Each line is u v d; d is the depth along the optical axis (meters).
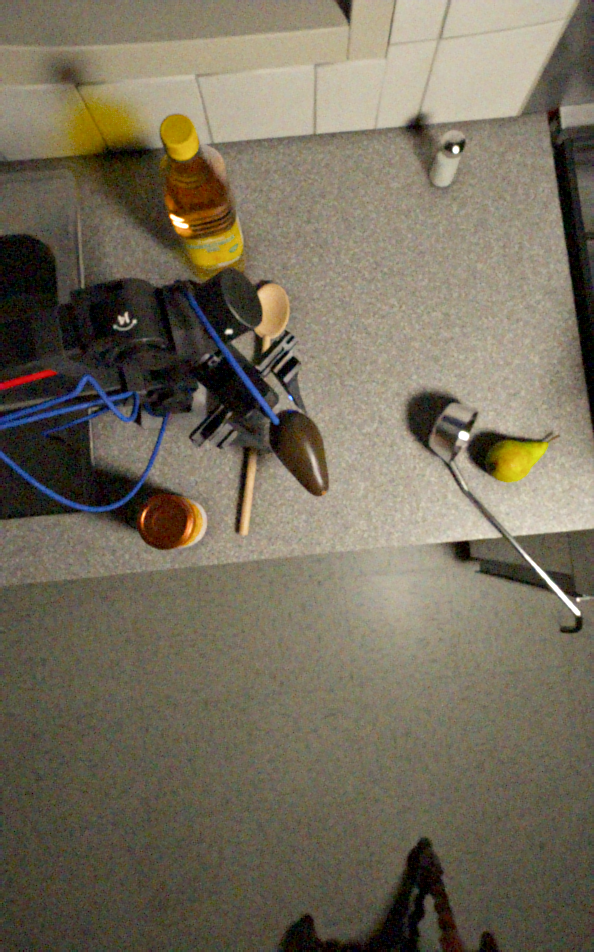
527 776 1.654
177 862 1.629
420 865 1.629
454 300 0.852
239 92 0.778
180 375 0.693
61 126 0.809
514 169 0.872
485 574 1.473
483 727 1.667
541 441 0.831
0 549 0.815
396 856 1.632
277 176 0.871
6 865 1.630
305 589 1.705
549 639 1.692
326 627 1.694
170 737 1.663
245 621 1.696
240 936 1.611
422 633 1.693
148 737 1.663
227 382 0.635
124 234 0.861
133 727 1.666
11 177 0.866
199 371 0.624
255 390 0.532
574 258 0.868
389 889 1.623
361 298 0.852
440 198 0.868
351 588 1.706
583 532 0.921
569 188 0.863
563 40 0.761
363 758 1.658
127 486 0.824
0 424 0.600
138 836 1.636
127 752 1.659
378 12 0.684
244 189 0.869
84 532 0.817
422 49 0.738
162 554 0.814
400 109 0.840
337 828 1.639
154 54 0.710
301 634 1.692
